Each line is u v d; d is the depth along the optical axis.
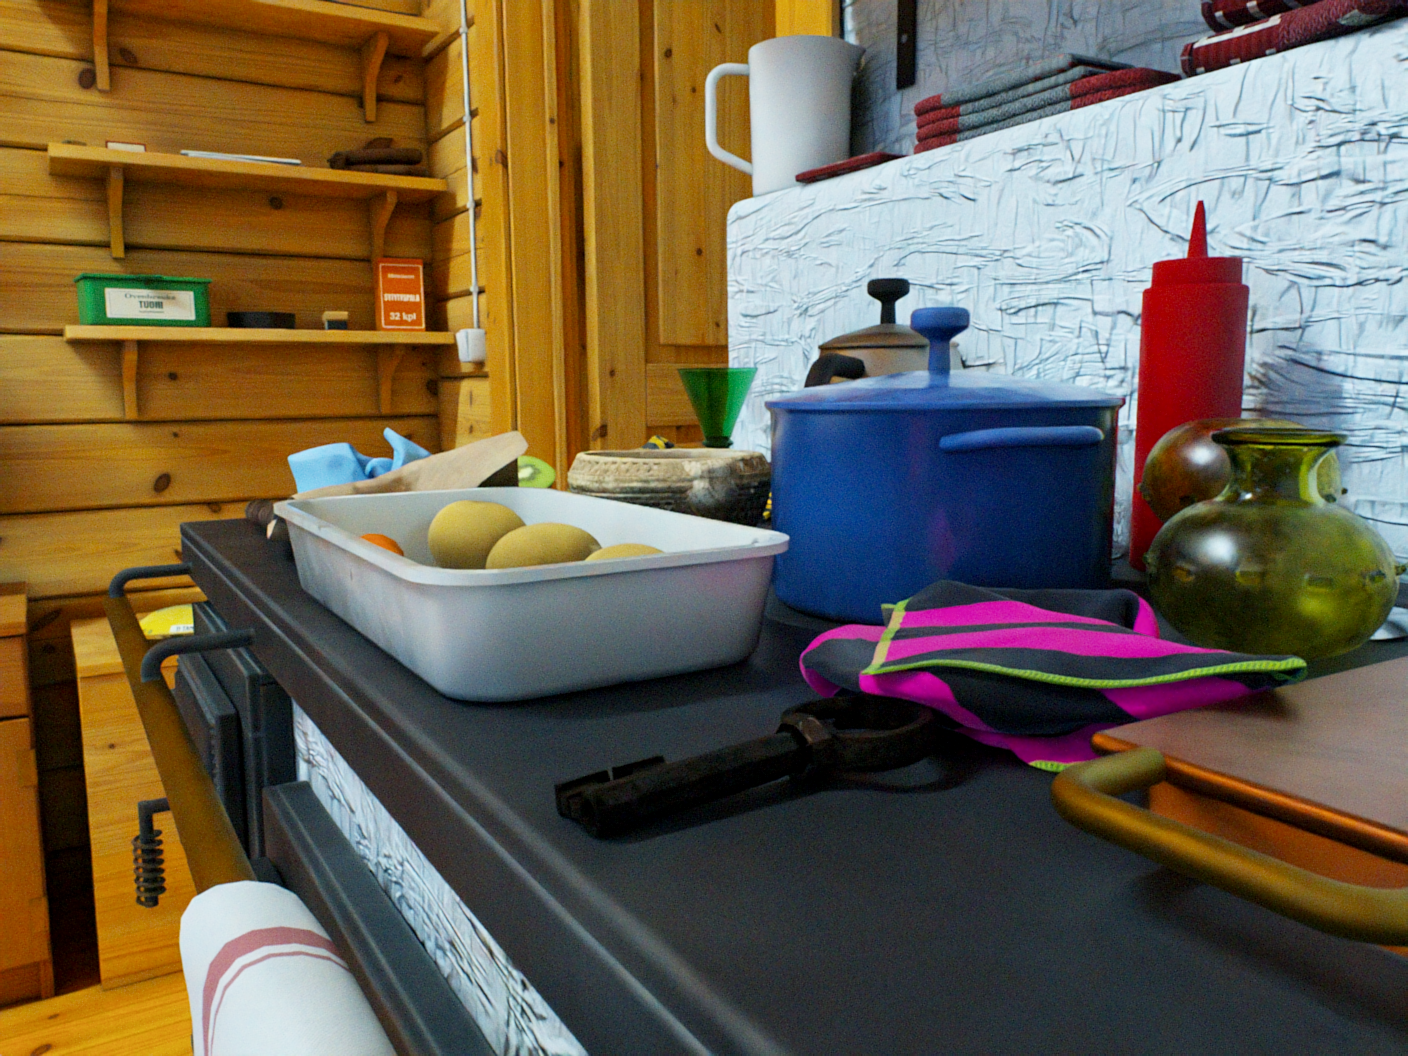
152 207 2.123
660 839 0.272
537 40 1.985
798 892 0.244
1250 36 0.680
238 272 2.211
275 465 2.284
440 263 2.358
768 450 1.119
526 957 0.283
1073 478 0.490
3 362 2.027
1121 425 0.752
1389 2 0.587
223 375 2.216
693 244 2.151
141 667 0.606
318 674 0.485
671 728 0.360
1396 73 0.589
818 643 0.386
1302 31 0.641
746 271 1.128
